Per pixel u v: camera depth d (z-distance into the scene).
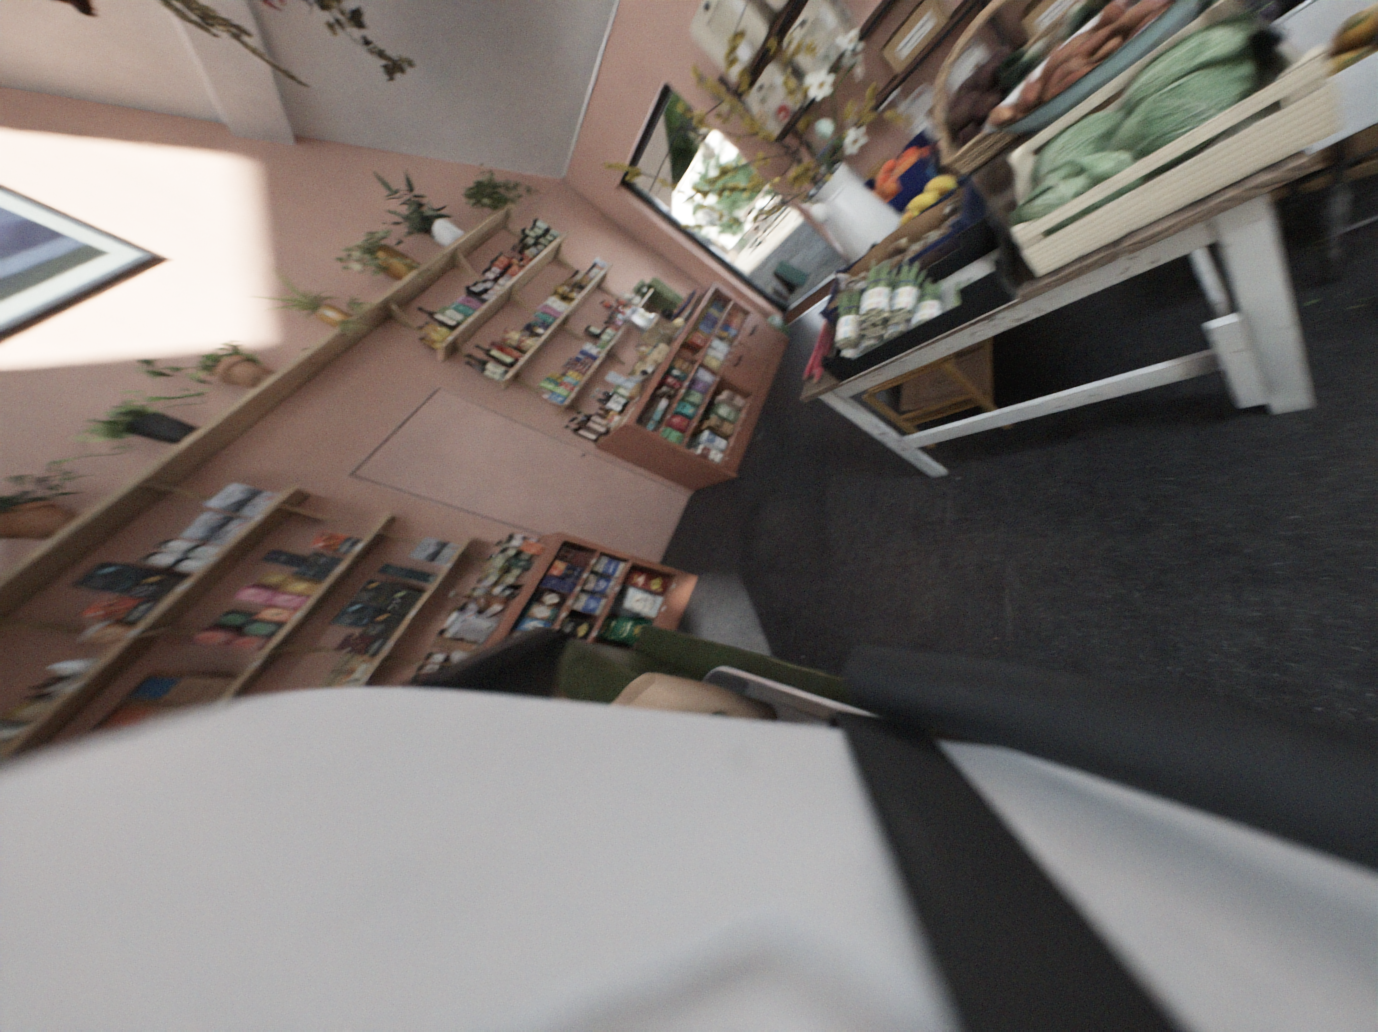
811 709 0.358
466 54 2.269
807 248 5.178
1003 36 2.069
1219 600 0.798
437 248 2.627
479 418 2.517
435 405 2.394
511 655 0.075
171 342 1.839
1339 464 0.781
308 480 1.990
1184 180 0.557
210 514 1.657
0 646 1.419
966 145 1.112
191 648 1.657
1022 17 1.882
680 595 2.353
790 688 0.379
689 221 10.246
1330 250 0.891
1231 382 0.816
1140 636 0.854
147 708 1.472
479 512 2.387
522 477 2.577
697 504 3.104
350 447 2.115
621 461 3.013
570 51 2.457
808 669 0.450
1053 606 1.000
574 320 3.082
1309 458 0.815
